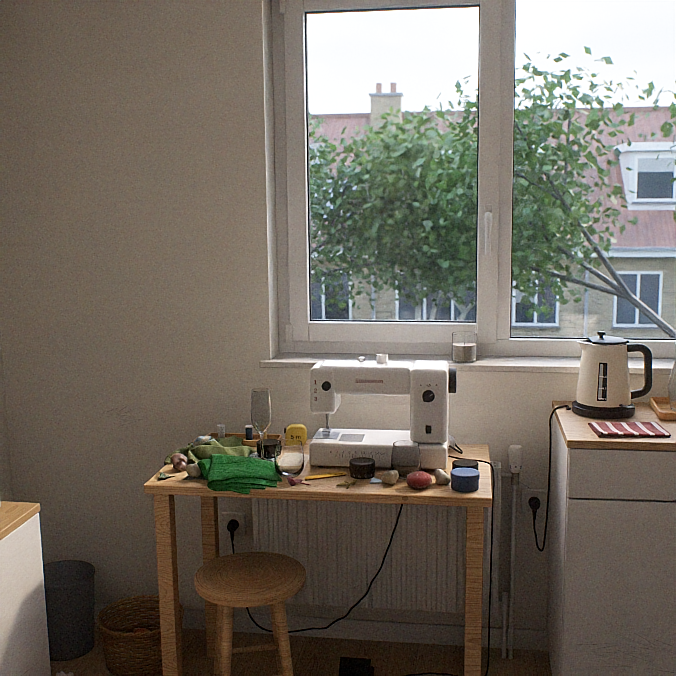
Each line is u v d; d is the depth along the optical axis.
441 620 3.017
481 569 2.343
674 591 2.397
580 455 2.376
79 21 2.872
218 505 3.071
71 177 2.961
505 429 2.879
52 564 3.080
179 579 3.139
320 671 2.870
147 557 3.144
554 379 2.829
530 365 2.804
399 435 2.606
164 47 2.845
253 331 2.952
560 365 2.798
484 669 2.868
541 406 2.849
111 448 3.097
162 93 2.870
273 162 2.967
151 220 2.943
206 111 2.858
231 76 2.828
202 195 2.904
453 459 2.621
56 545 3.191
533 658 2.931
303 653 2.985
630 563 2.403
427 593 2.908
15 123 2.960
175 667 2.526
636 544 2.392
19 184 2.992
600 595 2.430
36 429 3.129
